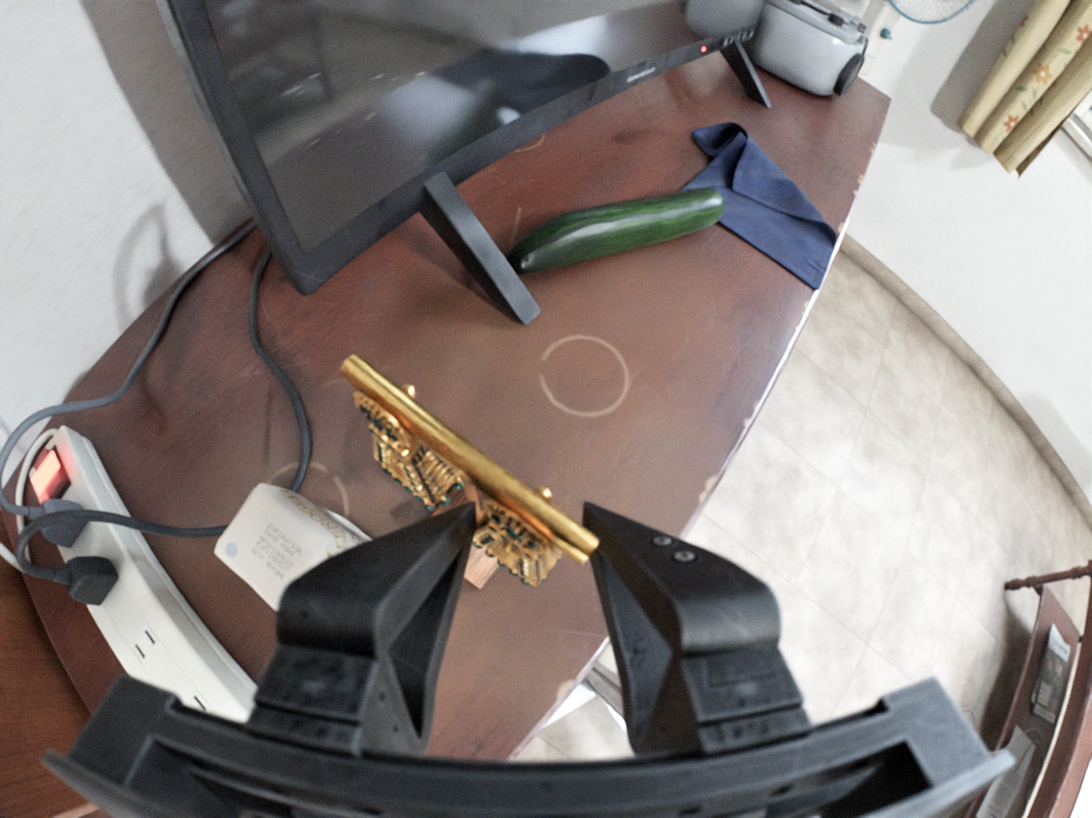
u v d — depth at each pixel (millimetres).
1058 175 615
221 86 109
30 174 155
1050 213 705
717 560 85
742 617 66
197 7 79
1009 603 918
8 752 93
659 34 311
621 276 325
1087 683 443
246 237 316
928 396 1185
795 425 1087
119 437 240
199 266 295
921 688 52
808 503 1006
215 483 239
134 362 264
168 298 288
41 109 134
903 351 1245
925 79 762
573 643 226
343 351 282
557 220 293
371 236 238
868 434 1101
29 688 147
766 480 1021
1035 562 979
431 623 103
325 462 252
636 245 321
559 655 223
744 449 1047
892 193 1106
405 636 99
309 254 207
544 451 268
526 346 294
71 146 173
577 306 310
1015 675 817
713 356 305
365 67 153
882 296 1335
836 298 1292
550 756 750
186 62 95
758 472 1027
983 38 542
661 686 72
